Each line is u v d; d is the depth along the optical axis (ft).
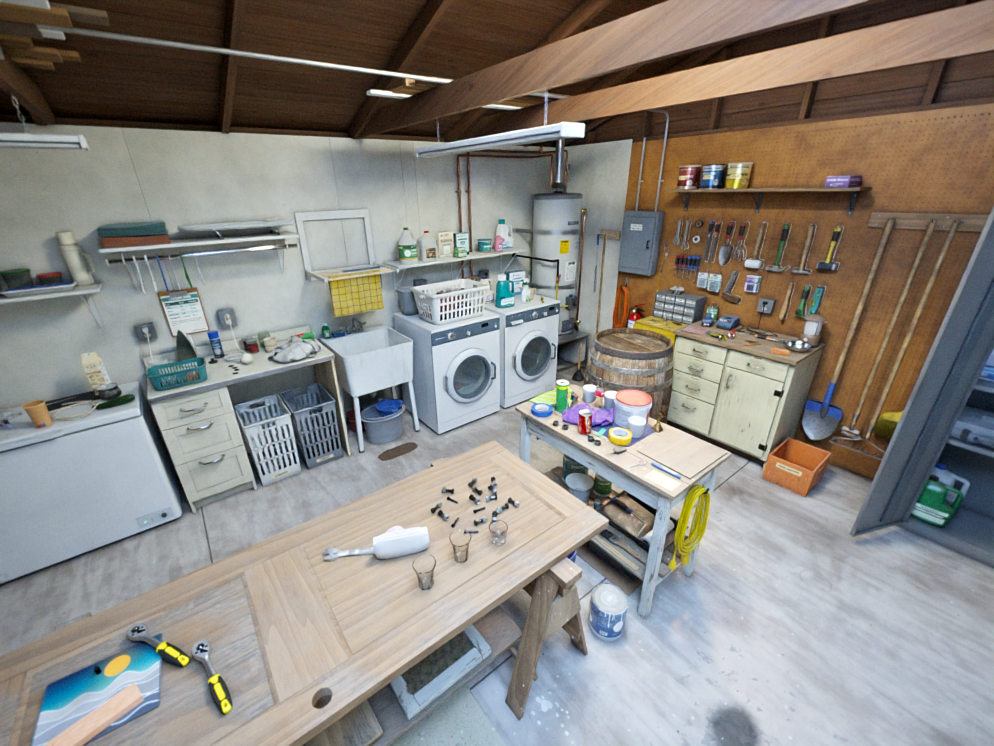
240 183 9.475
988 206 7.482
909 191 8.203
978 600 7.021
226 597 4.686
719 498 9.423
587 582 7.507
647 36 4.463
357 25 7.148
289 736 3.448
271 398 10.854
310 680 3.839
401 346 10.932
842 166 8.883
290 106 9.090
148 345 9.397
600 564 7.843
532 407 7.854
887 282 8.794
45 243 7.958
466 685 5.996
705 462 6.295
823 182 9.196
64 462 7.637
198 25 6.428
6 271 7.631
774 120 9.845
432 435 12.098
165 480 8.735
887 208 8.508
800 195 9.577
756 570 7.659
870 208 8.707
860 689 5.838
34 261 7.946
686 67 10.765
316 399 12.153
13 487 7.325
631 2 8.115
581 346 14.872
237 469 9.585
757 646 6.408
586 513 5.711
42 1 3.913
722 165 10.298
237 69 7.581
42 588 7.648
